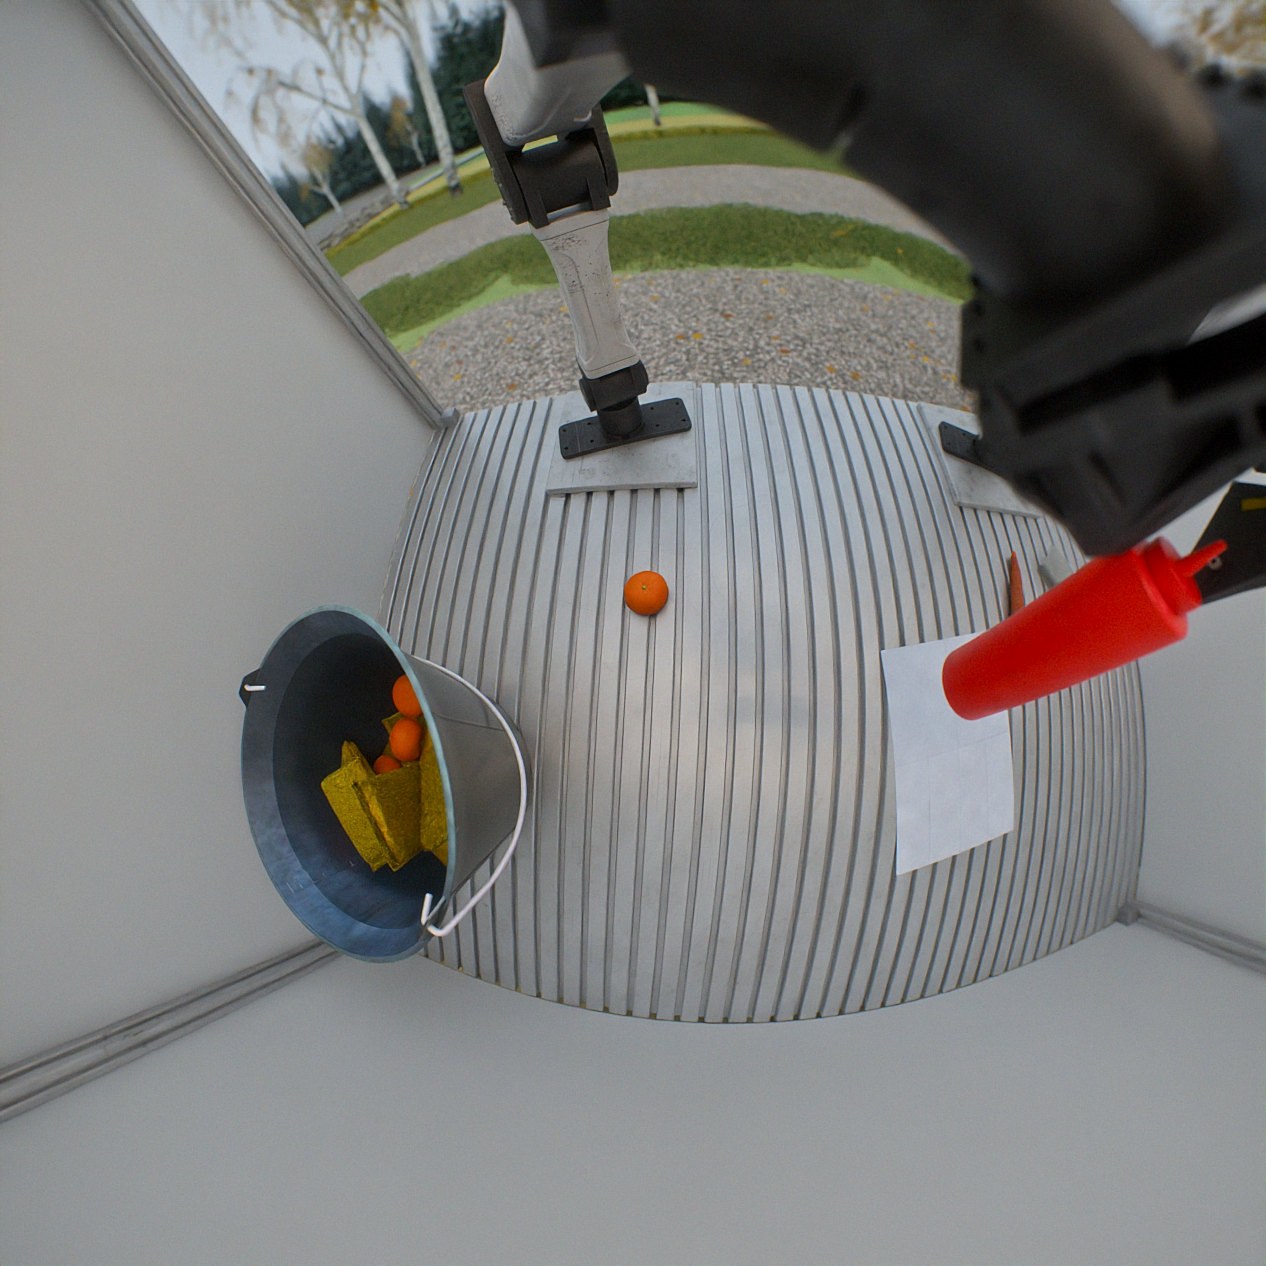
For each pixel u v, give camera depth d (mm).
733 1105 160
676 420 511
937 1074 126
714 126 4393
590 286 264
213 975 127
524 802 293
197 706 218
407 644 508
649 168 3156
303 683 309
